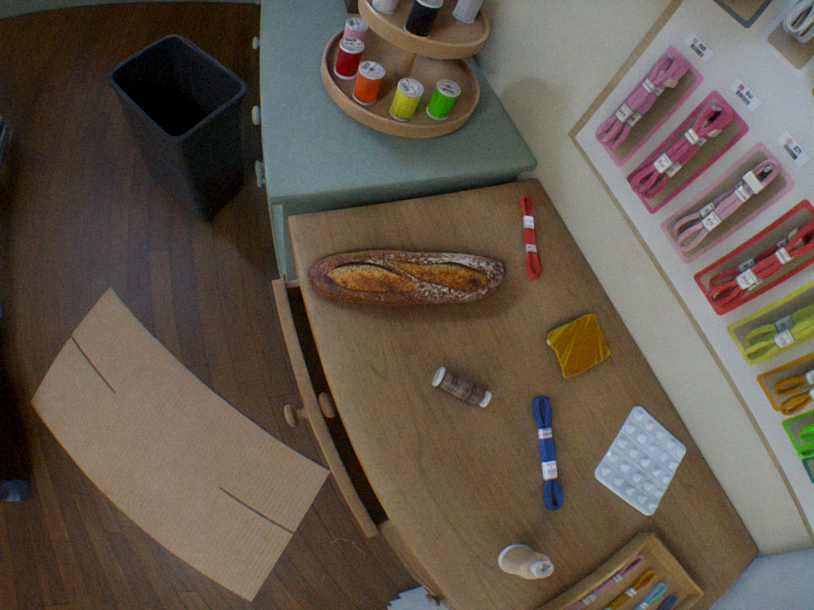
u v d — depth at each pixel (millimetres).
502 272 466
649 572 209
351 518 613
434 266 411
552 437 351
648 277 490
